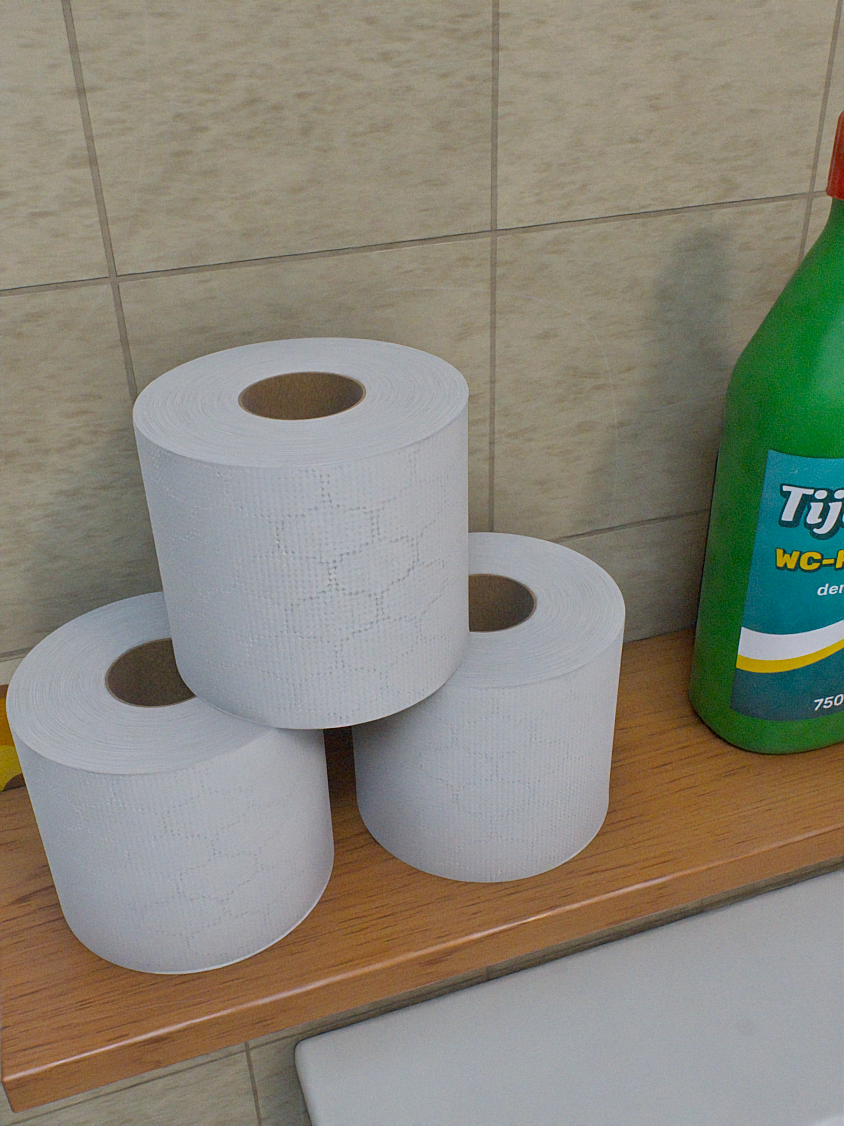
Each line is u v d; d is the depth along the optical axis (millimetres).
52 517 435
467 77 405
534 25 404
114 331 407
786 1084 601
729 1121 584
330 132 398
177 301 410
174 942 392
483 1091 602
